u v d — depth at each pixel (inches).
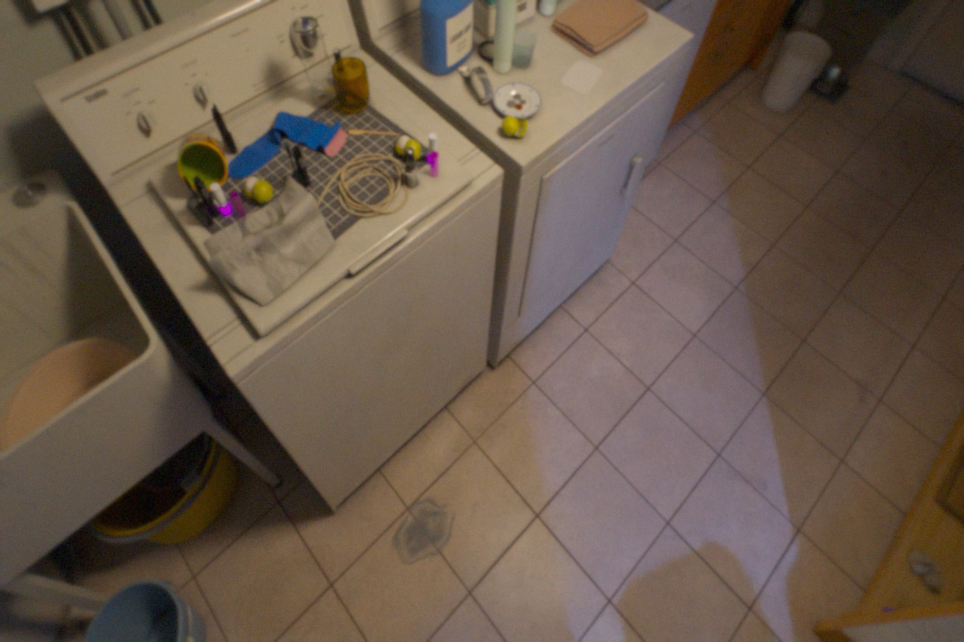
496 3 45.34
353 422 51.85
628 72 50.35
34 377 44.82
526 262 57.55
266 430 70.29
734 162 96.60
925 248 87.20
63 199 44.46
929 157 97.94
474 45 52.15
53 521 40.96
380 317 43.46
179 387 42.02
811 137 100.23
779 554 63.50
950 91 105.70
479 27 52.61
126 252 56.65
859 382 74.95
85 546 62.98
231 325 36.02
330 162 42.34
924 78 107.78
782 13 99.09
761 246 86.94
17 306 46.18
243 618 59.41
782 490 67.28
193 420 45.94
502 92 47.80
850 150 98.60
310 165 42.15
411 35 52.84
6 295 45.05
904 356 77.11
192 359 64.30
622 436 70.53
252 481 66.95
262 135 43.85
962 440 62.52
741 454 69.54
